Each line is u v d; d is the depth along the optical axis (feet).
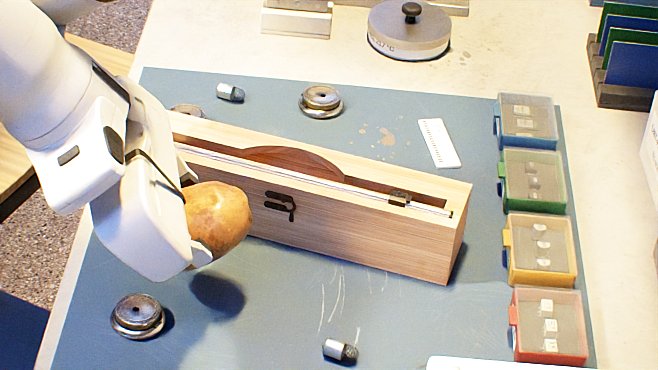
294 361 3.699
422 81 4.911
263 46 5.014
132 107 3.603
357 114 4.692
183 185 3.798
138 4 10.913
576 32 5.299
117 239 3.297
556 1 5.490
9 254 8.330
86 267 3.936
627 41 4.873
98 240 4.038
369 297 3.936
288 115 4.652
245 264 4.008
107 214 3.313
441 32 5.020
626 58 4.805
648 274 4.135
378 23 5.034
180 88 4.732
